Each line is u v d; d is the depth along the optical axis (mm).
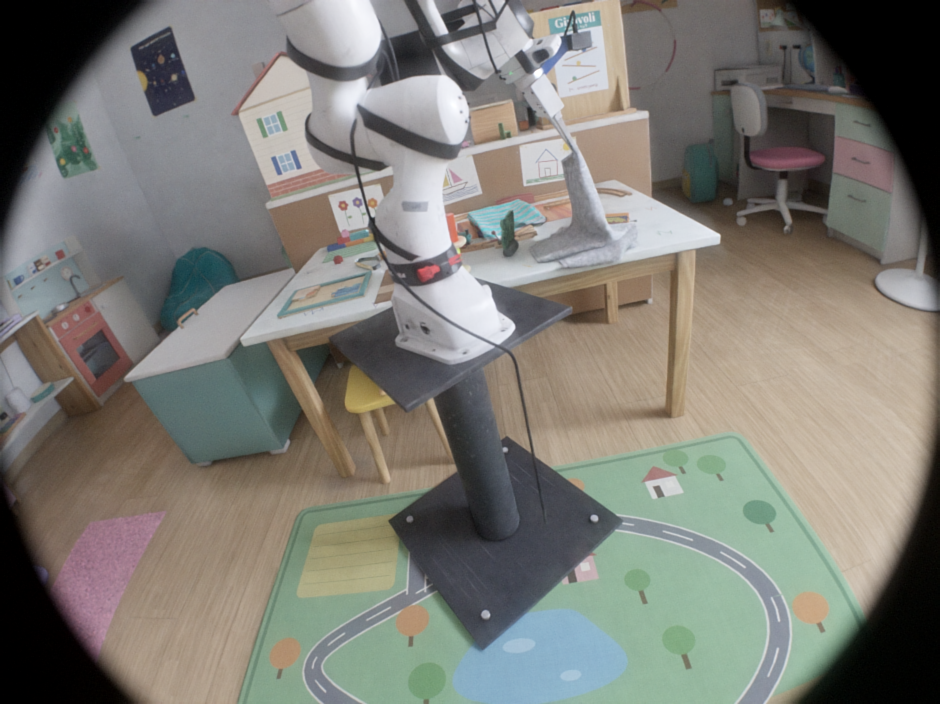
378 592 993
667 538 942
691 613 789
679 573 866
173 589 1108
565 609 865
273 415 1499
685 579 851
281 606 1007
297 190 1587
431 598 953
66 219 2473
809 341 1390
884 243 1631
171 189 3264
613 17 1338
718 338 1533
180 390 1371
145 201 3281
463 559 1010
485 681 777
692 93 2979
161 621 1020
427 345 689
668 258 999
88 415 2236
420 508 1172
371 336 788
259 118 1440
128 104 2877
